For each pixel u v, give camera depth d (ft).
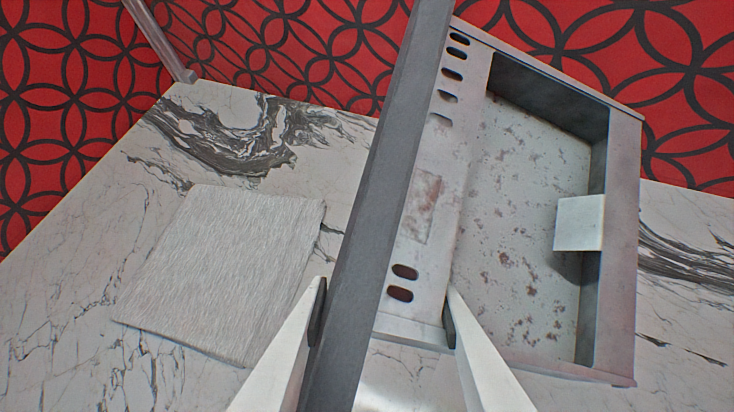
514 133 0.630
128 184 2.002
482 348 0.362
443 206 0.467
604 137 0.637
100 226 1.886
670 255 1.347
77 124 1.997
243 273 1.578
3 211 1.830
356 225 0.472
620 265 0.503
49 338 1.612
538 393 1.203
